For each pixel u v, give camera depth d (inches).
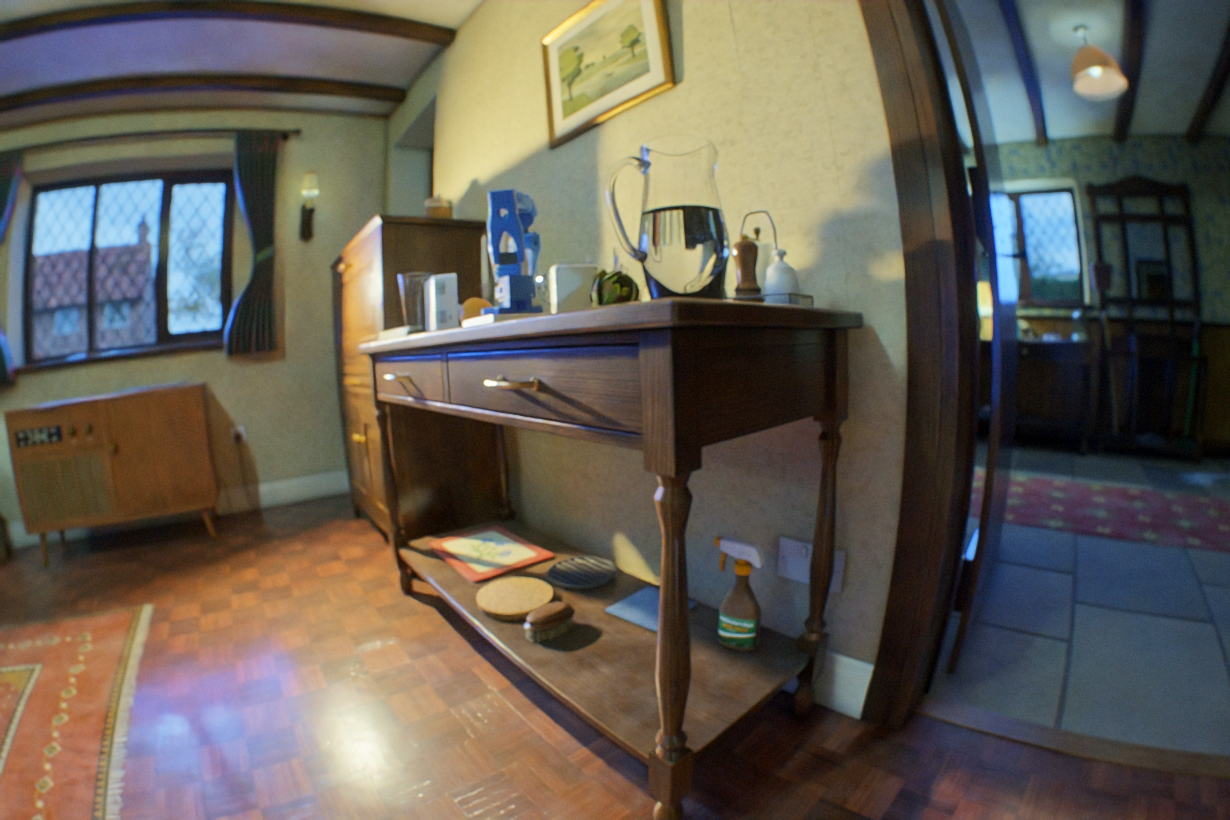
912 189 26.52
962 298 26.91
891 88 25.79
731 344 23.20
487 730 34.99
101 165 62.98
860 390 32.02
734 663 33.32
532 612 38.96
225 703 33.04
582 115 49.84
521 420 29.86
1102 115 71.40
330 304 100.62
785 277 29.54
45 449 49.91
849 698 33.05
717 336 22.48
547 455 62.85
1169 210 69.86
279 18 53.74
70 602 41.78
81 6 29.37
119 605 45.01
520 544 57.90
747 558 34.27
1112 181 82.44
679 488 21.30
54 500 51.00
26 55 29.55
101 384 68.32
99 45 40.10
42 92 40.20
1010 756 23.06
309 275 96.81
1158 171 69.53
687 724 27.27
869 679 31.84
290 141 89.29
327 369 101.45
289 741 30.36
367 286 63.77
